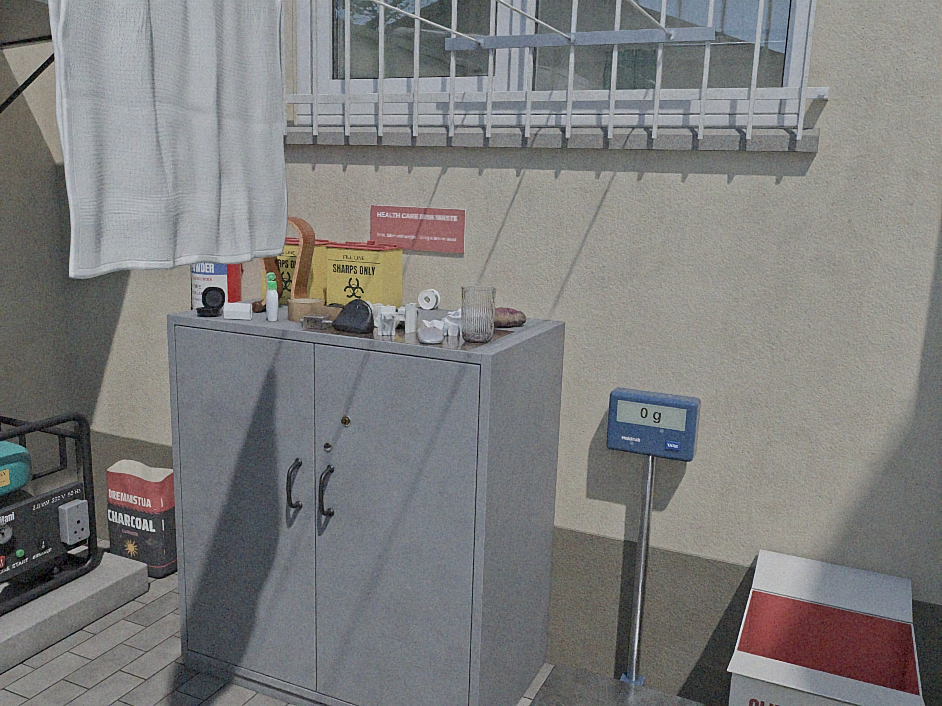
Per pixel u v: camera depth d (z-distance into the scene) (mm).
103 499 3073
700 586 2172
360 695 2065
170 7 1162
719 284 2022
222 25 1267
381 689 2034
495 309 2060
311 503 2024
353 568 2005
